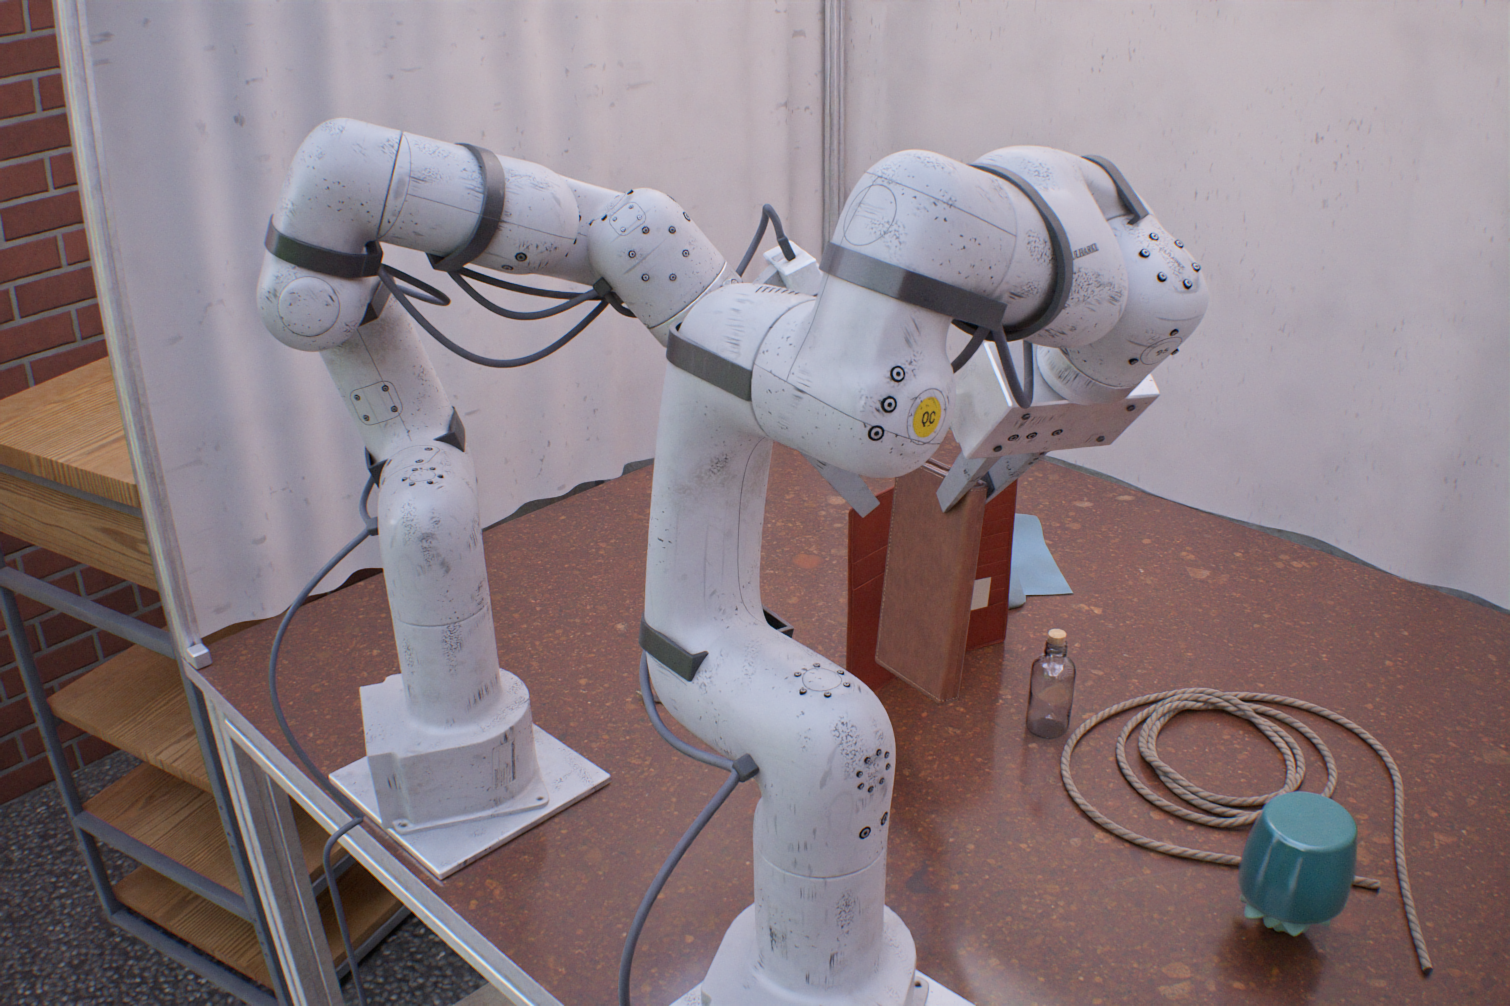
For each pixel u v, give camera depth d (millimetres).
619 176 1532
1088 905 933
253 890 1781
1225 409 1487
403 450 1004
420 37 1265
